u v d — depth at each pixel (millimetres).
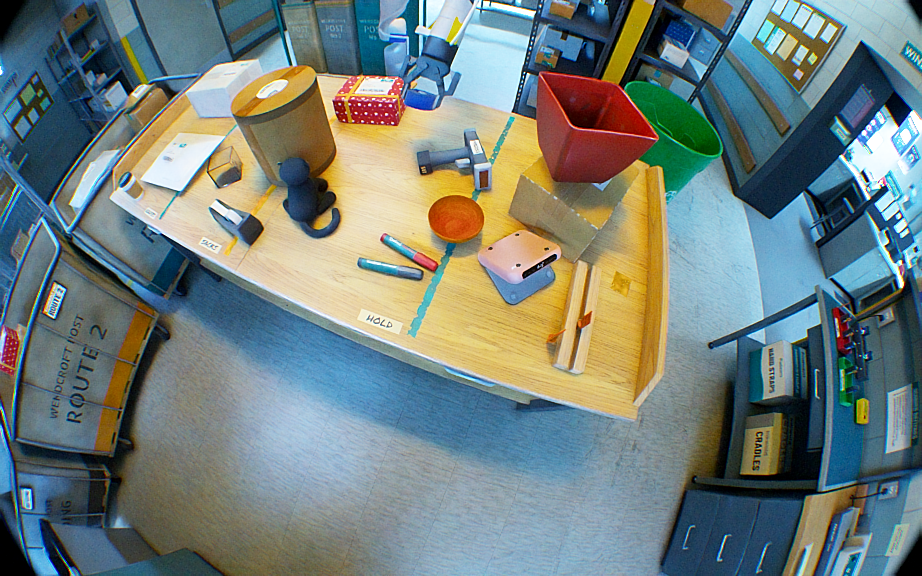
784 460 826
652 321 599
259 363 1299
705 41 3651
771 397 1004
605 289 662
